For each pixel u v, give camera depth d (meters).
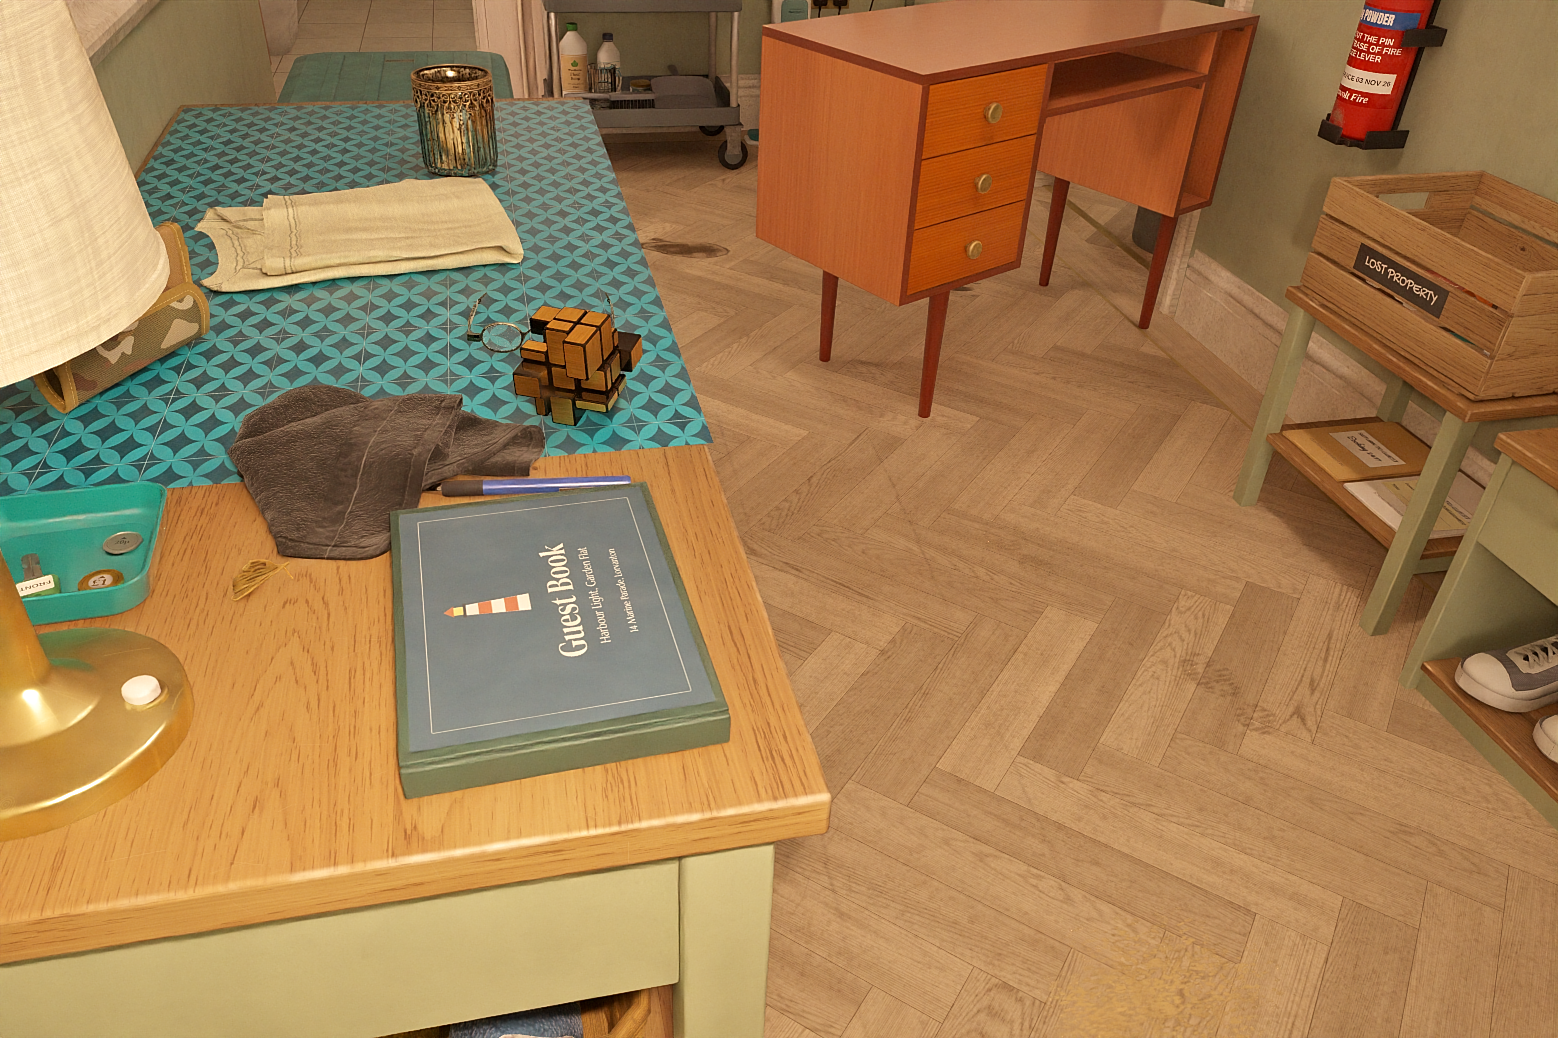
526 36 3.880
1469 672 1.727
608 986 0.652
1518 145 1.961
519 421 0.830
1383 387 2.308
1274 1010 1.364
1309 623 1.972
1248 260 2.697
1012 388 2.639
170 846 0.512
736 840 0.554
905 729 1.723
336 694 0.595
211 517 0.719
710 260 3.193
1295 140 2.501
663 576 0.656
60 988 0.555
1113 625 1.946
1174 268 2.951
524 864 0.529
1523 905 1.504
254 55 1.978
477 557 0.663
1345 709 1.799
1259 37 2.583
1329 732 1.755
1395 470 2.065
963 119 2.083
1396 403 2.205
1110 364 2.762
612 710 0.566
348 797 0.540
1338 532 2.206
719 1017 0.669
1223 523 2.216
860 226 2.215
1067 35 2.275
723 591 0.679
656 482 0.773
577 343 0.774
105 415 0.814
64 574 0.662
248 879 0.500
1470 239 2.020
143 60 1.319
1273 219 2.596
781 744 0.579
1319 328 2.484
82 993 0.560
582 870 0.541
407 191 1.182
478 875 0.527
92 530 0.698
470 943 0.605
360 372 0.882
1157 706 1.787
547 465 0.785
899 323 2.904
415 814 0.533
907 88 2.007
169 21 1.449
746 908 0.618
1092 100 2.295
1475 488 2.025
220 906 0.501
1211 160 2.713
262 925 0.563
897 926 1.439
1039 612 1.967
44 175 0.388
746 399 2.545
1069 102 2.268
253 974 0.580
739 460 2.333
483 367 0.896
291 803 0.535
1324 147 2.416
